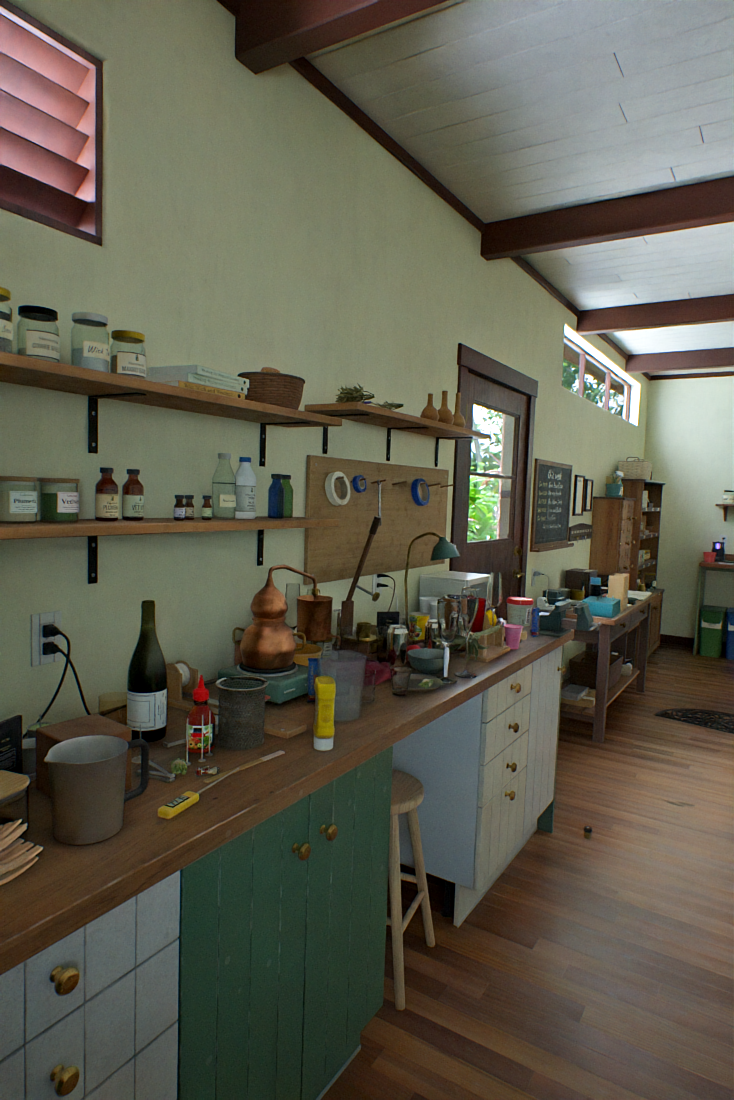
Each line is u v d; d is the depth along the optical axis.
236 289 1.913
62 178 1.516
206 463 1.864
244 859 1.223
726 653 6.443
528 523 4.119
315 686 1.427
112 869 0.961
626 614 4.237
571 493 4.917
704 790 3.458
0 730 1.148
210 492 1.885
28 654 1.465
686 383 6.852
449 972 2.071
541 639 2.645
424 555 2.969
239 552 2.002
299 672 1.806
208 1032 1.176
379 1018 1.880
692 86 2.141
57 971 0.907
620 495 5.445
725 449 6.698
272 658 1.766
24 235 1.391
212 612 1.926
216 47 1.786
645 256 3.632
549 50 1.994
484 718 2.199
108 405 1.588
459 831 2.266
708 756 3.928
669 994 2.011
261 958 1.286
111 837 1.048
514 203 3.037
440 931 2.264
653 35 1.914
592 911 2.404
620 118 2.334
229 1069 1.231
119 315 1.595
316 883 1.426
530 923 2.324
